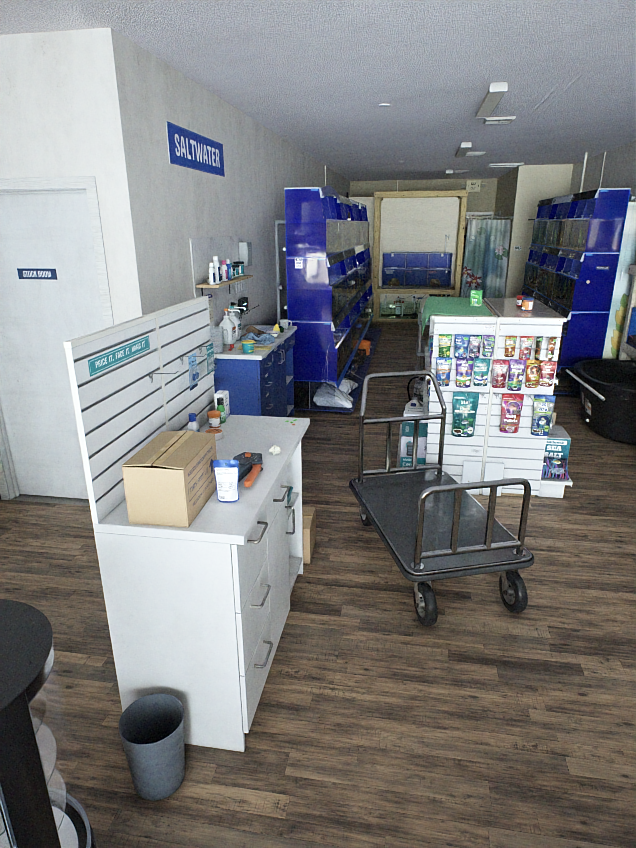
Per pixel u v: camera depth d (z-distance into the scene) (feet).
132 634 6.435
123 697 6.796
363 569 10.340
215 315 14.976
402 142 22.827
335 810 6.085
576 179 30.883
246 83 13.192
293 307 17.822
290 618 9.064
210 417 8.698
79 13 8.796
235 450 7.932
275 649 7.918
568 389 20.615
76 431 12.473
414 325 35.347
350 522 11.978
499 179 39.959
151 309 11.420
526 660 8.156
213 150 14.312
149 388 7.014
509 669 7.993
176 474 5.709
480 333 11.989
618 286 18.904
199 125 13.389
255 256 18.602
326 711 7.325
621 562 10.495
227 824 5.951
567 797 6.204
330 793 6.267
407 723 7.140
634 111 16.839
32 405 12.438
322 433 17.114
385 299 37.065
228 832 5.872
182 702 6.661
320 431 17.281
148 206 11.071
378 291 36.000
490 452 12.828
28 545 11.201
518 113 17.013
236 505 6.370
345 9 8.713
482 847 5.713
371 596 9.586
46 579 10.115
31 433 12.688
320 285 17.453
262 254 19.434
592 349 19.795
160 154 11.466
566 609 9.228
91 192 10.360
